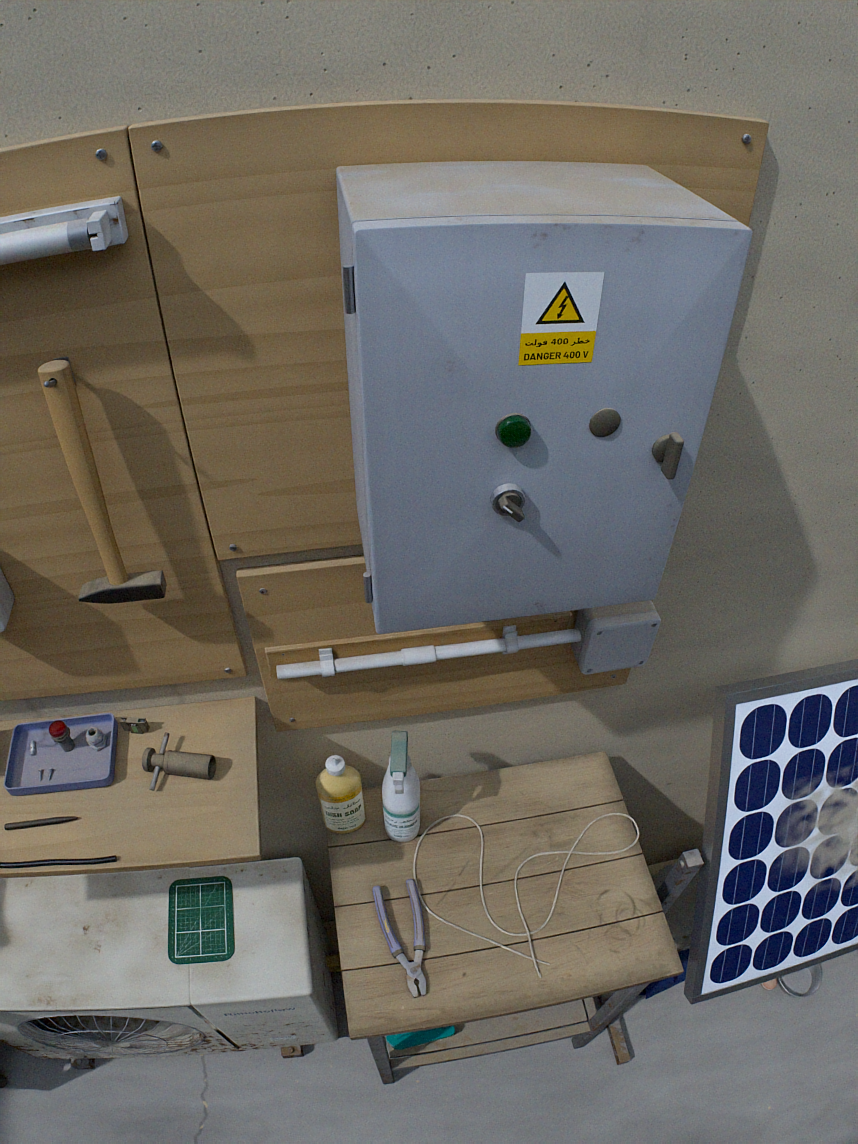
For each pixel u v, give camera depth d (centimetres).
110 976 121.1
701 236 48.5
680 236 48.3
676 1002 164.7
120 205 56.8
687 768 154.0
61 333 64.8
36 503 77.8
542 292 50.2
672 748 145.9
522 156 60.8
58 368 63.6
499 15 52.9
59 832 92.4
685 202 52.7
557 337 52.9
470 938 109.9
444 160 60.2
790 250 72.5
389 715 116.9
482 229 46.2
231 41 51.2
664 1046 156.6
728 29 55.1
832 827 115.0
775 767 109.4
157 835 93.1
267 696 108.6
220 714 108.1
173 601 92.0
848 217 70.1
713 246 49.1
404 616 71.5
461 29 53.5
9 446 72.1
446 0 51.5
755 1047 154.3
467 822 125.3
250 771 101.0
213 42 51.0
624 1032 160.0
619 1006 124.7
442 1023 99.8
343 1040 159.7
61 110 52.1
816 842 115.3
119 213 56.5
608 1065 154.1
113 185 56.3
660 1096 147.6
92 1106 143.1
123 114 53.6
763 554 107.8
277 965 124.9
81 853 90.4
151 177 56.6
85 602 89.5
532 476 62.0
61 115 52.4
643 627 102.3
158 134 54.1
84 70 50.2
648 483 64.6
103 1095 145.4
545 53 55.7
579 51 55.9
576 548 68.9
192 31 50.0
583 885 116.2
